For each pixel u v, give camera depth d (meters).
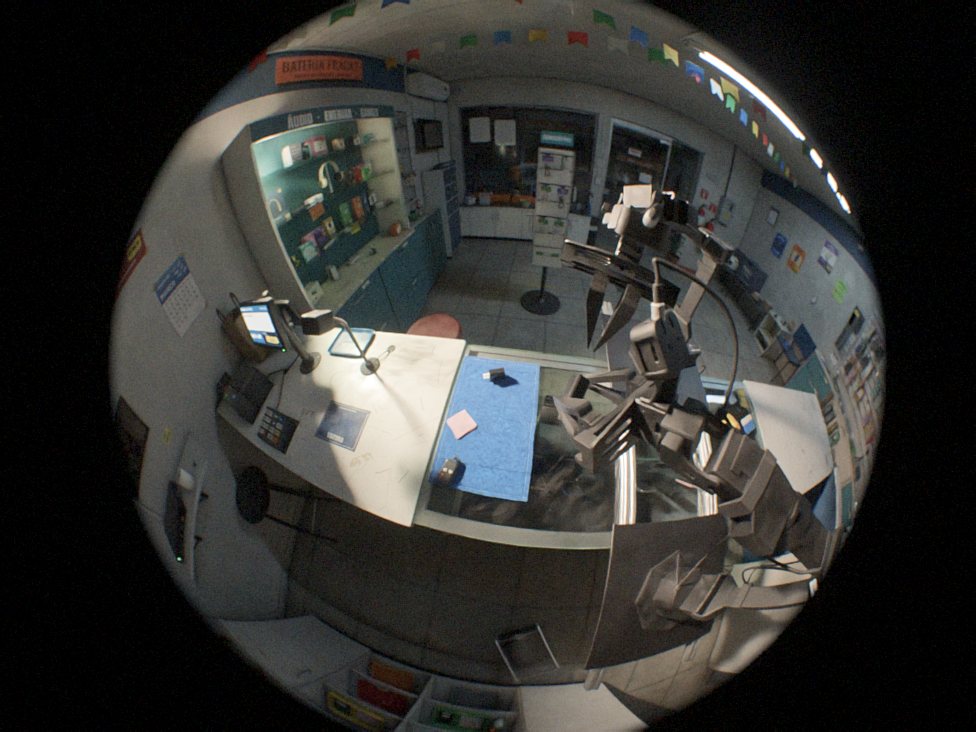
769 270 1.864
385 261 1.487
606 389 0.294
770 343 1.841
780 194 1.023
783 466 0.390
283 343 0.504
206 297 0.466
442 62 1.026
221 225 0.425
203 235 0.338
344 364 0.734
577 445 0.202
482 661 0.610
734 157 1.357
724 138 1.216
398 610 0.810
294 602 0.626
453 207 2.688
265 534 0.727
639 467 0.917
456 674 0.523
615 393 0.285
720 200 2.101
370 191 1.381
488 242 3.423
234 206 0.445
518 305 2.407
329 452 0.538
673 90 0.780
